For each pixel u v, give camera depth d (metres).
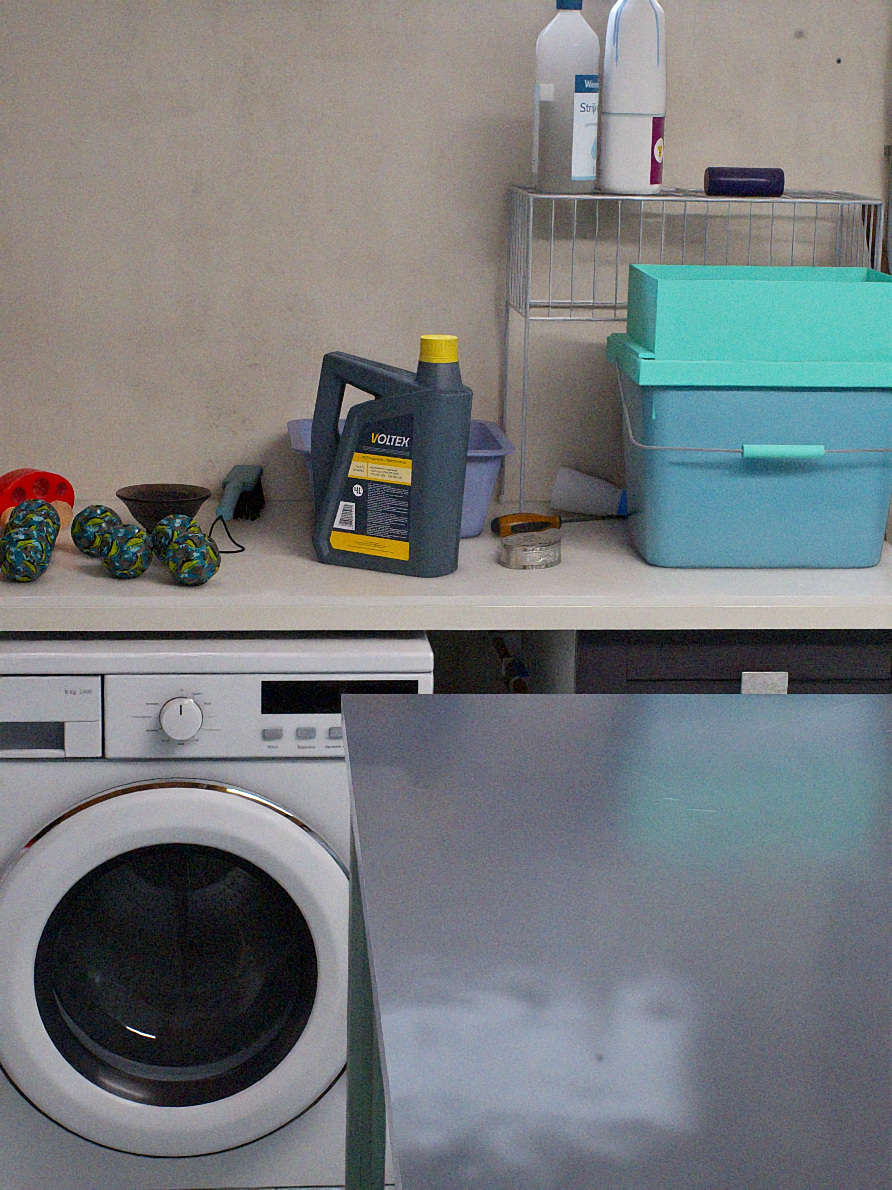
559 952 1.702
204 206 3.206
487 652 3.391
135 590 2.750
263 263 3.232
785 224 3.292
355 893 2.359
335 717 2.727
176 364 3.252
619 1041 1.552
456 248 3.253
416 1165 1.374
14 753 2.698
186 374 3.256
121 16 3.138
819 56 3.243
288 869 2.719
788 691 2.848
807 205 3.289
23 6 3.122
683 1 3.207
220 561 2.786
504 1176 1.364
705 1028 1.576
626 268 3.283
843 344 2.874
